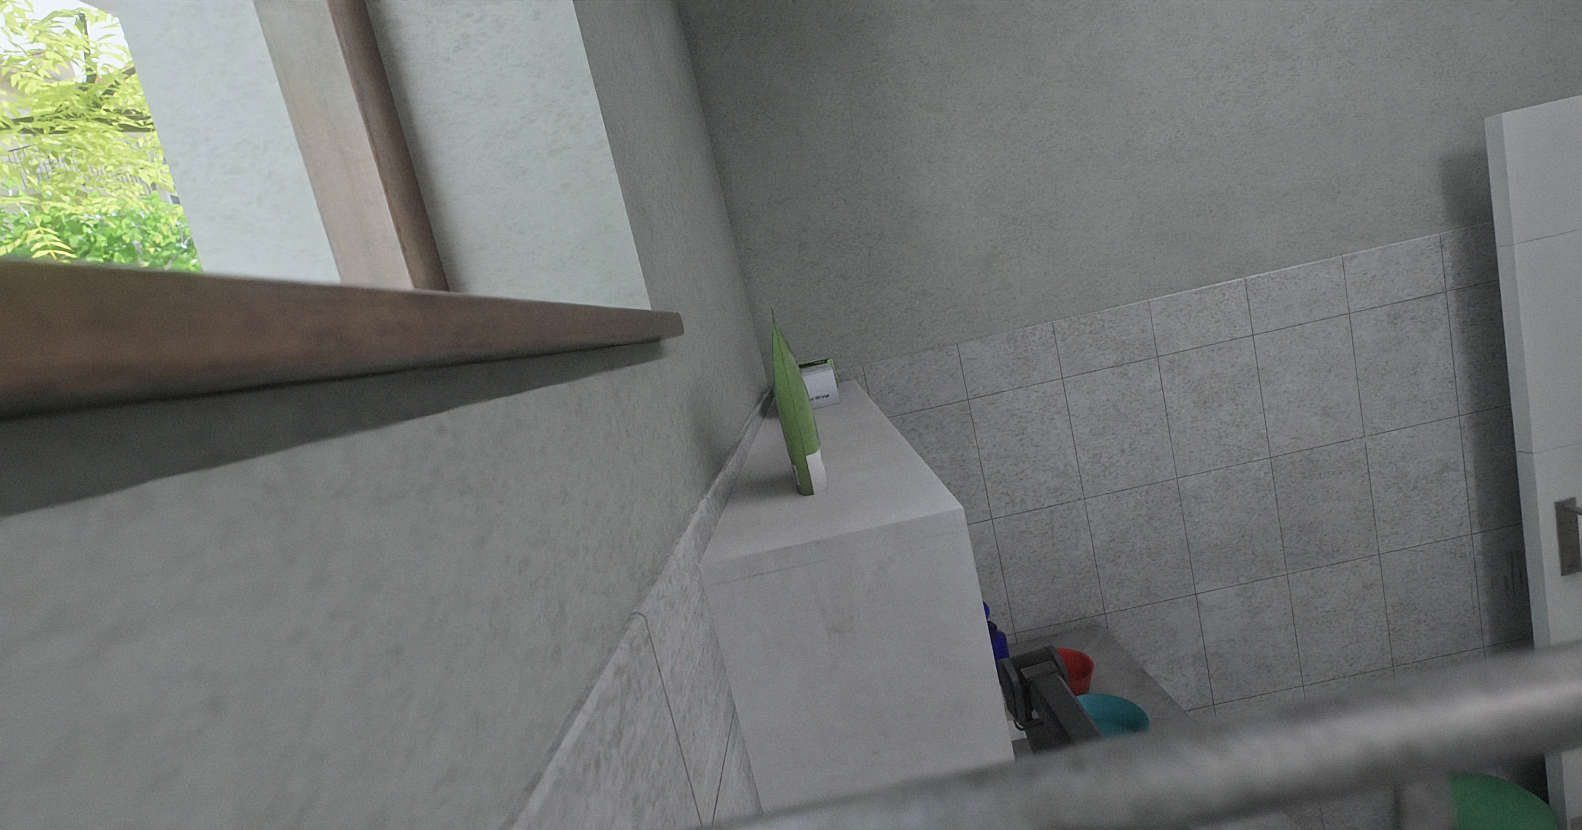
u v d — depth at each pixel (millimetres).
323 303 155
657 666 378
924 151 1671
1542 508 1609
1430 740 112
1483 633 1831
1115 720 1419
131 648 122
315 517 171
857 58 1643
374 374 206
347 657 171
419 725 191
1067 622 1821
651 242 668
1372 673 1844
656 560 447
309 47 520
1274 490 1777
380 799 171
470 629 225
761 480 782
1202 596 1814
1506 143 1501
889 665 539
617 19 760
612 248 594
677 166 976
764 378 1668
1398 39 1643
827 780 551
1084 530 1789
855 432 953
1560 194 1519
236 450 152
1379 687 121
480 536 244
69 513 117
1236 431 1757
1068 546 1794
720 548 559
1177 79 1652
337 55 521
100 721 115
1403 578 1810
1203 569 1804
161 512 133
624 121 670
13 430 112
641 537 427
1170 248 1704
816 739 547
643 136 757
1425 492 1780
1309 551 1799
